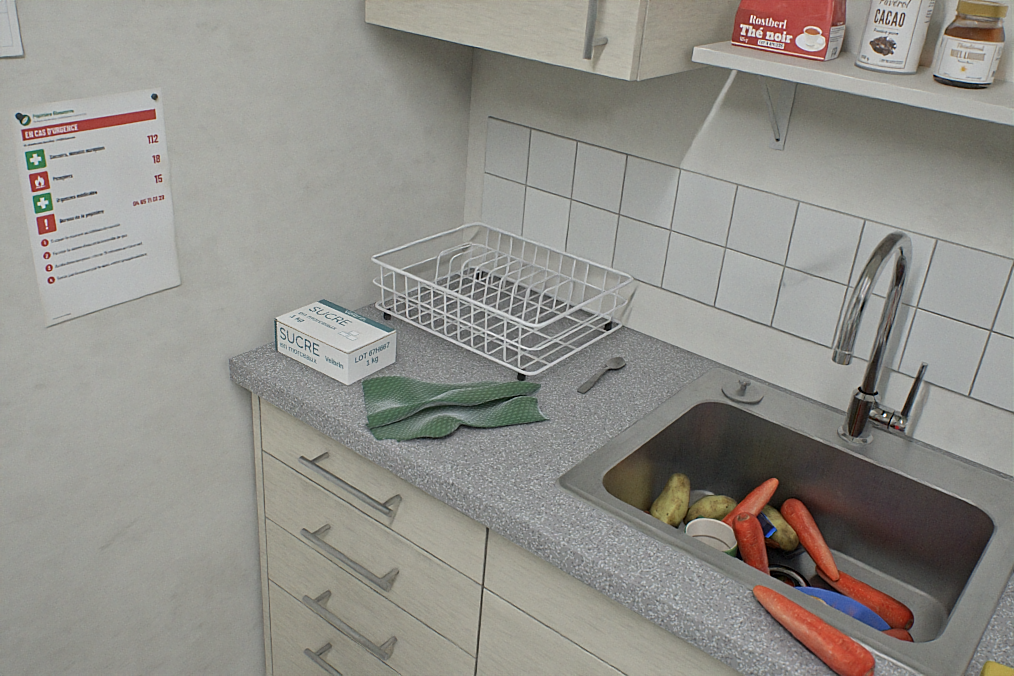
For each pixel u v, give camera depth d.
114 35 1.211
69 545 1.422
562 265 1.800
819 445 1.438
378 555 1.494
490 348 1.623
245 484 1.679
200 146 1.369
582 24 1.240
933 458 1.412
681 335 1.680
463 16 1.358
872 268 1.182
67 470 1.375
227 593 1.738
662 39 1.250
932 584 1.381
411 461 1.301
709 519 1.365
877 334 1.369
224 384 1.560
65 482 1.379
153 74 1.272
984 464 1.412
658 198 1.613
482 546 1.325
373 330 1.516
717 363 1.642
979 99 1.096
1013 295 1.306
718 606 1.085
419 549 1.420
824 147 1.415
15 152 1.160
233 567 1.727
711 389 1.550
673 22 1.258
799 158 1.444
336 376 1.478
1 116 1.133
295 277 1.606
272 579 1.734
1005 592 1.149
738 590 1.113
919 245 1.365
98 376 1.363
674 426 1.462
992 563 1.195
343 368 1.462
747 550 1.291
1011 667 1.035
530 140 1.750
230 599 1.750
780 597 1.063
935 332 1.389
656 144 1.592
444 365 1.554
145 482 1.497
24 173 1.177
